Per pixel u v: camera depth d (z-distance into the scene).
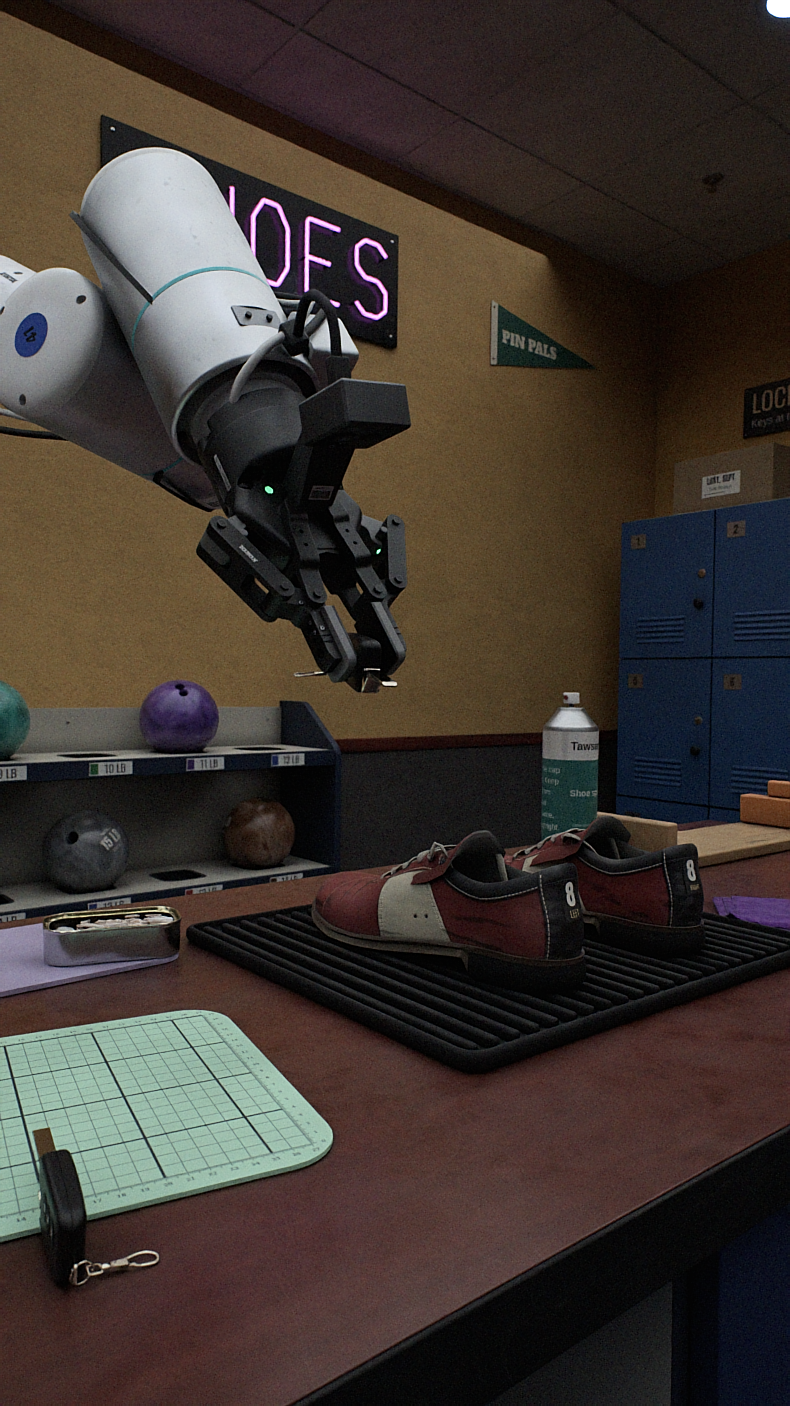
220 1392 0.300
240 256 0.579
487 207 3.528
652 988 0.669
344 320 3.119
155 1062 0.545
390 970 0.699
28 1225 0.383
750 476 3.448
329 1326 0.330
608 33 2.595
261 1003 0.654
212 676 2.859
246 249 0.593
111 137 2.609
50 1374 0.307
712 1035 0.608
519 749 3.725
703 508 3.605
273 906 0.934
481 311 3.533
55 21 2.523
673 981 0.683
